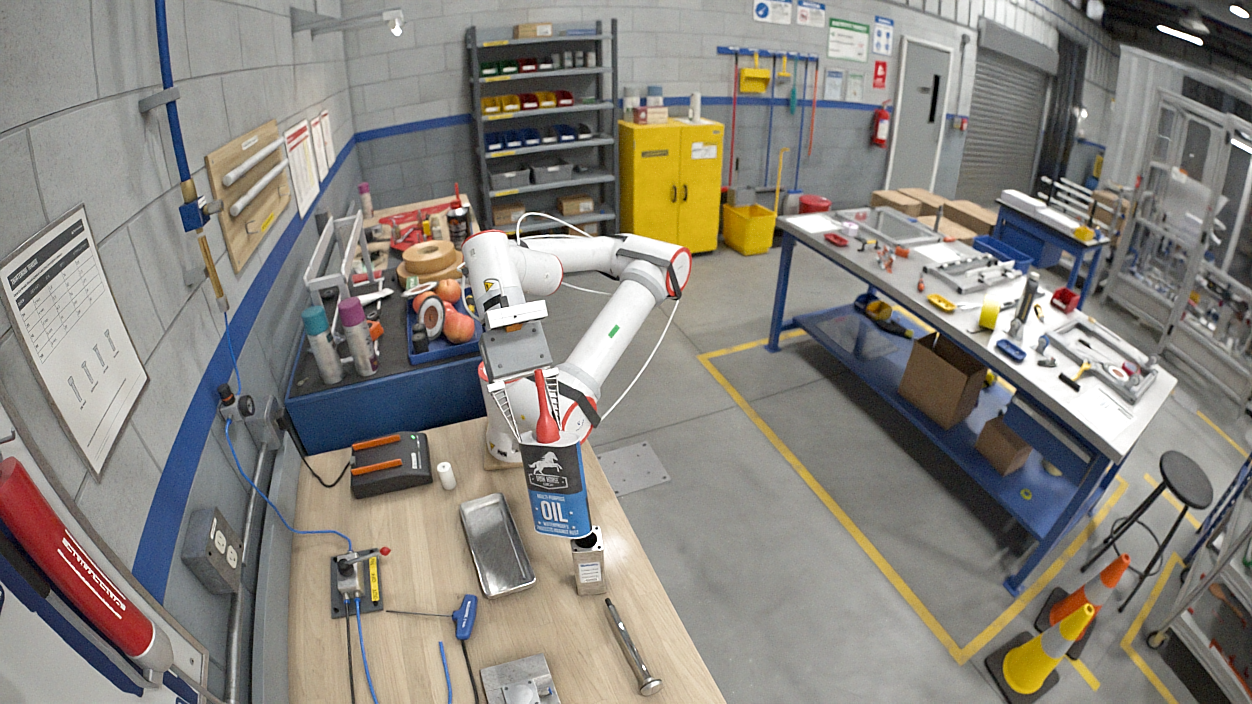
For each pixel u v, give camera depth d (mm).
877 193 4306
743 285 3926
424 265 1630
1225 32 4885
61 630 227
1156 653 1153
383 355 1327
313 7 1880
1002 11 4664
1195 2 3275
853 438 2496
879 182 5255
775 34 3944
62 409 342
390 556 923
